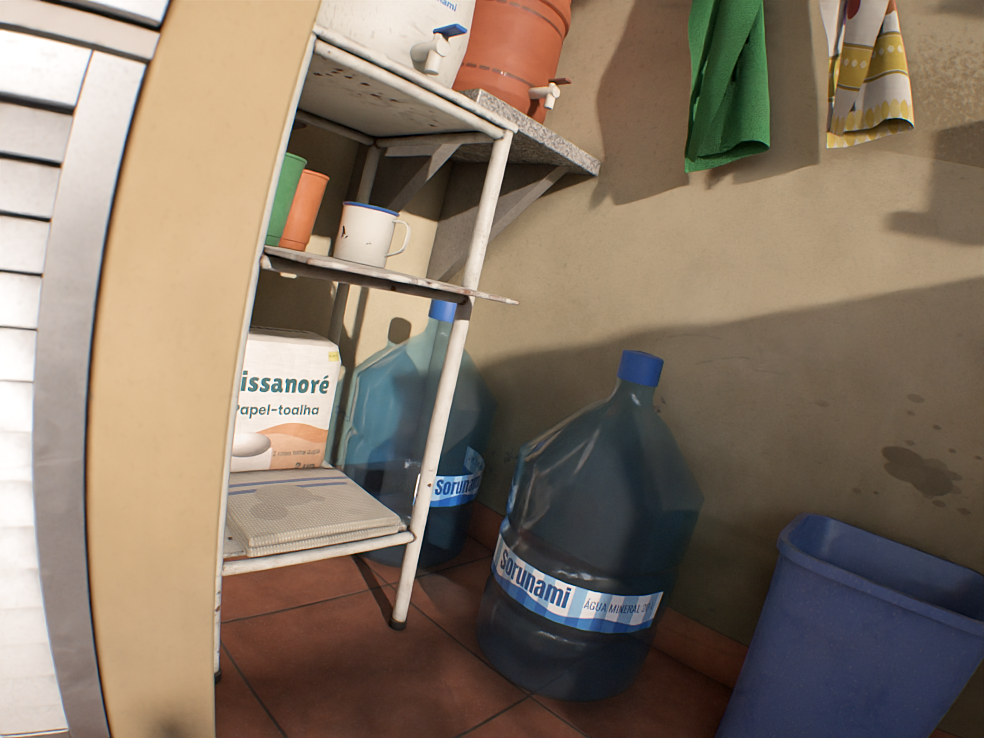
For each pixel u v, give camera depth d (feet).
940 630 1.353
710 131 2.650
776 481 2.474
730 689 2.486
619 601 2.111
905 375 2.099
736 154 2.575
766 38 2.560
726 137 2.585
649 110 3.049
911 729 1.360
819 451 2.346
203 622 1.230
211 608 1.243
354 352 3.663
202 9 0.894
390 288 2.050
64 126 0.796
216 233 1.064
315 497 2.309
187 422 1.112
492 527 3.664
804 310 2.436
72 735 0.961
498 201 3.519
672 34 2.949
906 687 1.403
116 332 0.955
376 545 2.310
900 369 2.116
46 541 0.901
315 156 3.086
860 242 2.258
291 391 2.502
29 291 0.826
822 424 2.347
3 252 0.761
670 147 2.954
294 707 1.832
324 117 2.632
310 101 2.362
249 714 1.717
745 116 2.484
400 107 2.235
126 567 1.055
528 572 2.227
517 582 2.267
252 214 1.112
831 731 1.566
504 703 2.165
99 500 0.987
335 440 3.718
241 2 0.946
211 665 1.269
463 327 2.363
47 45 0.698
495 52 2.780
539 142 2.826
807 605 1.691
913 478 2.037
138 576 1.080
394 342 3.892
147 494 1.070
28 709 0.892
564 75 3.482
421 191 3.724
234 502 2.062
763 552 2.479
